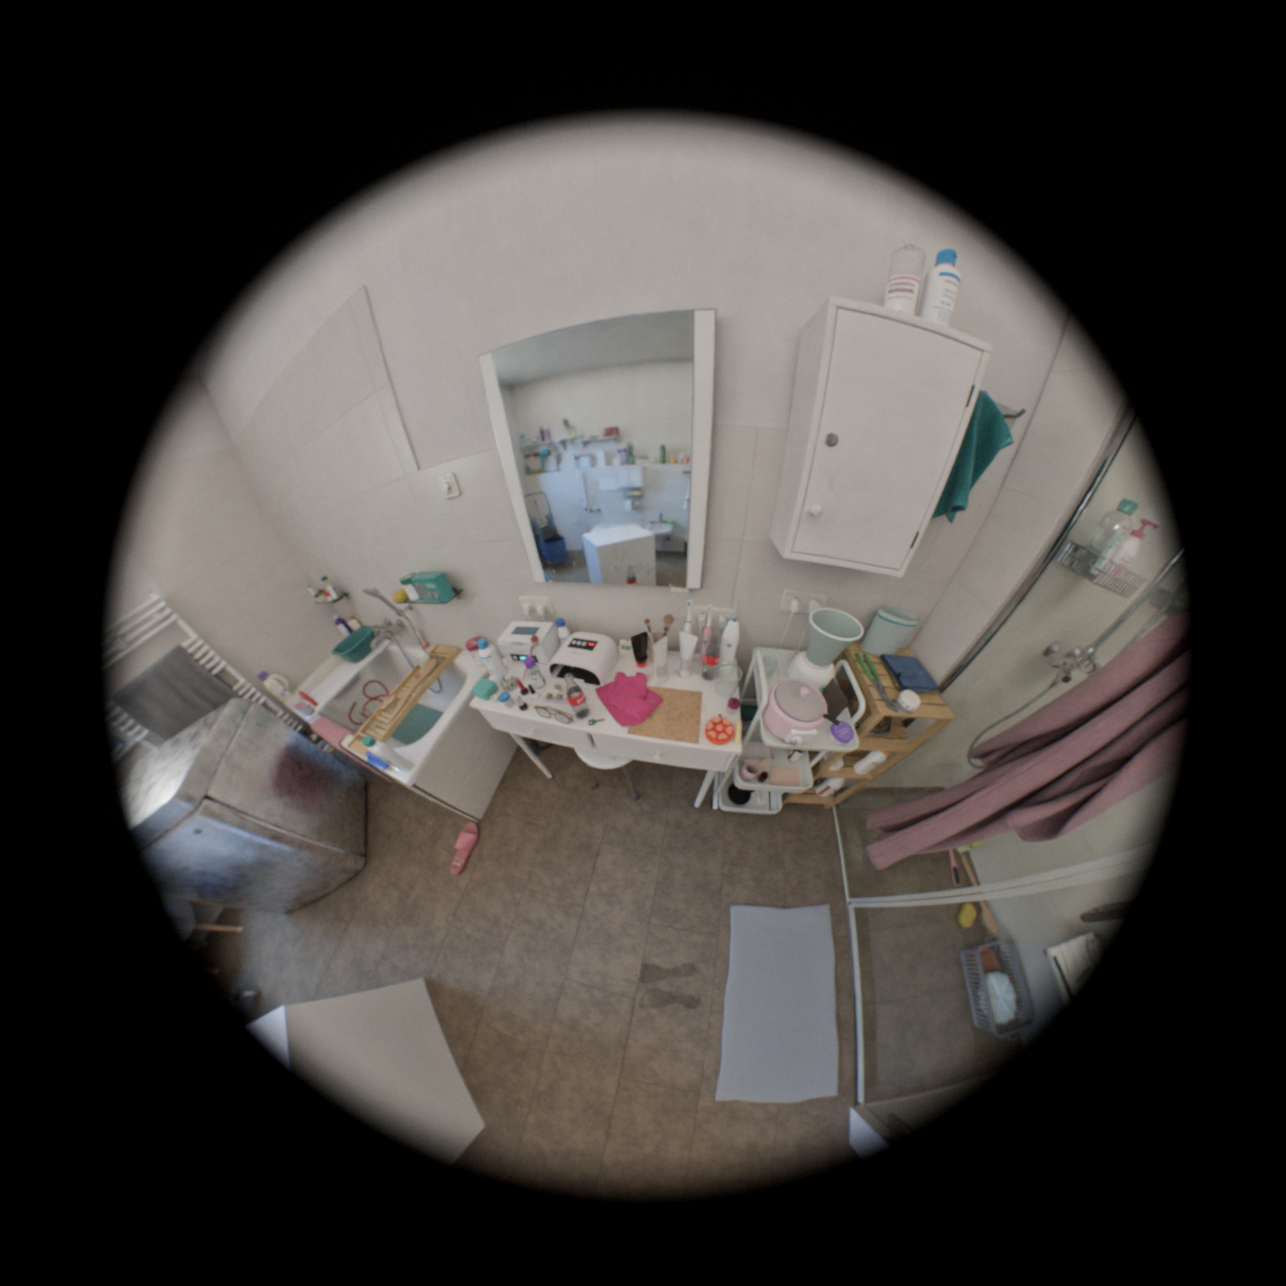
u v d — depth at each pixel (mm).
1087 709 175
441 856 997
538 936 794
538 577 874
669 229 232
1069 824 178
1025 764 266
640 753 805
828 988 575
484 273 293
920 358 221
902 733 729
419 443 604
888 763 773
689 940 792
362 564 1010
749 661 1000
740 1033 513
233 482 582
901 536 438
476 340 406
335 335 327
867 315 208
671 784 1324
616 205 202
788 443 481
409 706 997
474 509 750
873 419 316
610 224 230
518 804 1238
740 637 930
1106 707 156
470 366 452
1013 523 358
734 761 900
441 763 929
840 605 754
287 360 340
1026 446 278
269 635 940
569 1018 571
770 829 1109
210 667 599
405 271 257
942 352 200
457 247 240
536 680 835
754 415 479
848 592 717
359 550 946
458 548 870
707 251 256
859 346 245
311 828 686
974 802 355
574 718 770
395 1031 341
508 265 286
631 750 802
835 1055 391
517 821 1171
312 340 317
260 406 423
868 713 807
